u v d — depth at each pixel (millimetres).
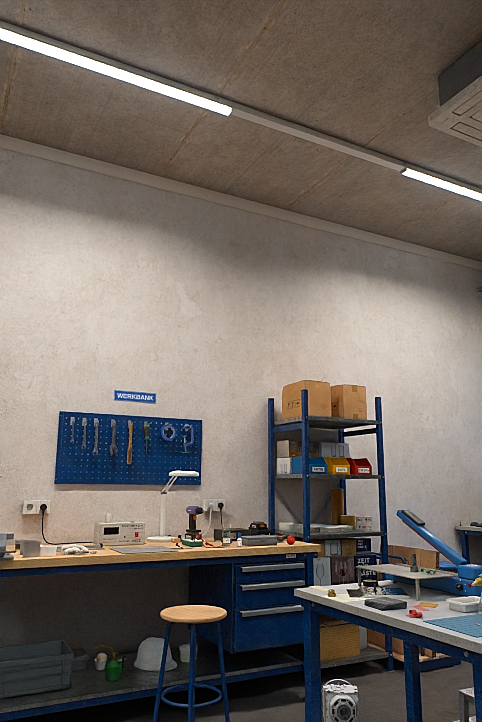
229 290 4454
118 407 3870
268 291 4625
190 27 2928
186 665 3344
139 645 3648
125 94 3433
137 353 4005
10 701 2771
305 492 3832
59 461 3608
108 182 4142
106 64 3121
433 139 3856
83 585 3558
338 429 4656
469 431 5410
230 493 4139
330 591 2051
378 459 4200
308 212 4894
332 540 3959
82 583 3557
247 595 3273
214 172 4279
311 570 3499
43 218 3869
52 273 3828
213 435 4161
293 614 3387
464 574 2041
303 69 3216
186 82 3328
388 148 3962
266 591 3333
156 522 3846
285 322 4647
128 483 3786
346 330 4932
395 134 3804
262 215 4738
